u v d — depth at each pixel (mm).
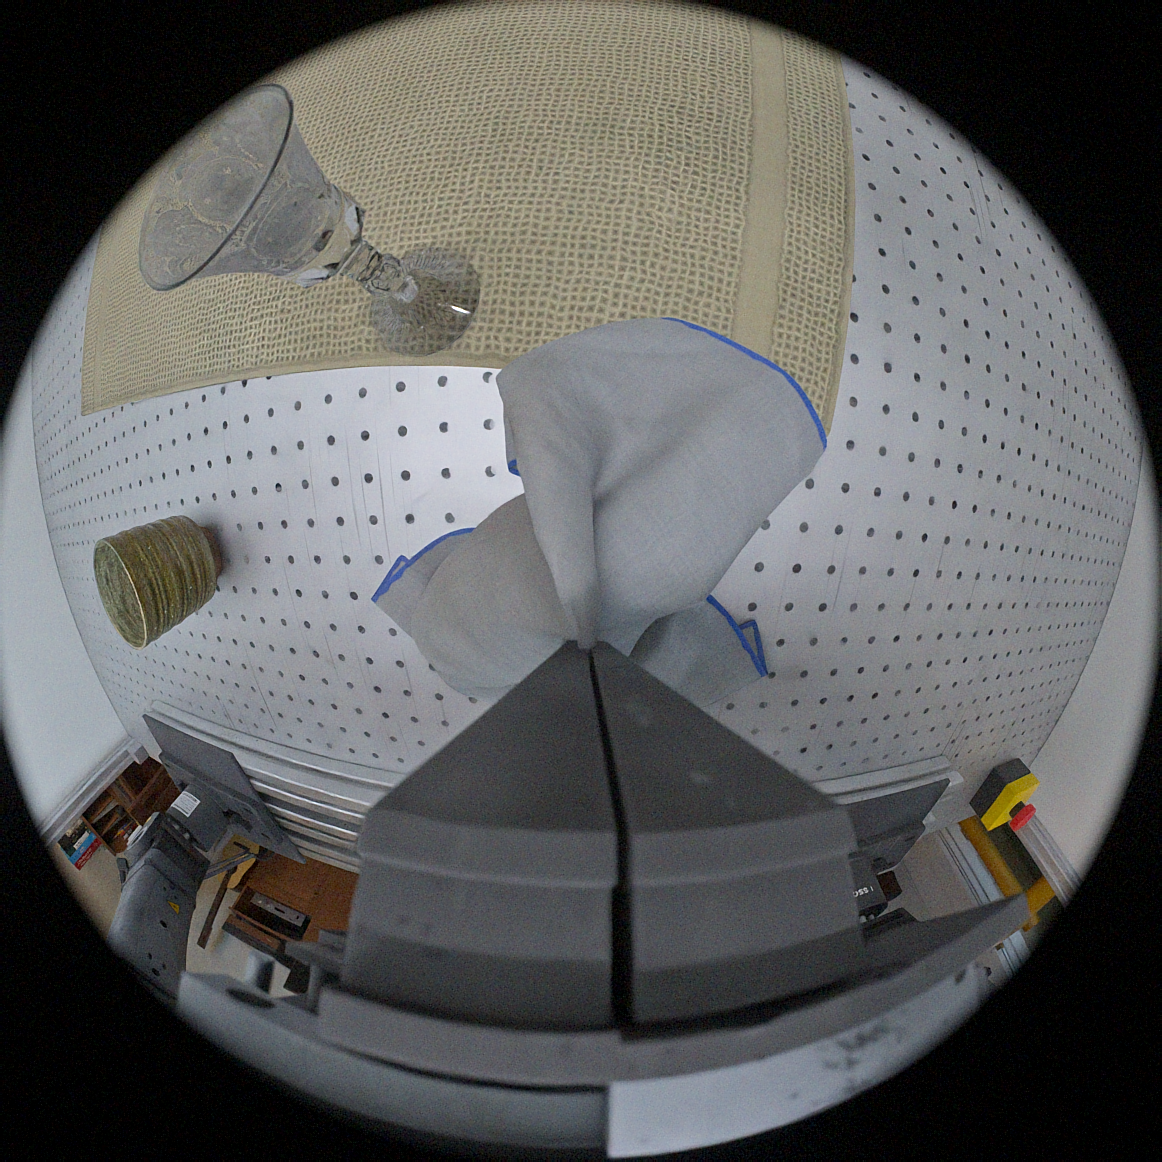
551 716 62
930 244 125
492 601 138
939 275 133
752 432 123
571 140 128
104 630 295
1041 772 260
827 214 131
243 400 191
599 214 147
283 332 173
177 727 290
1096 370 114
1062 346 121
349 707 275
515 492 207
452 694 260
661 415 150
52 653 254
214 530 227
